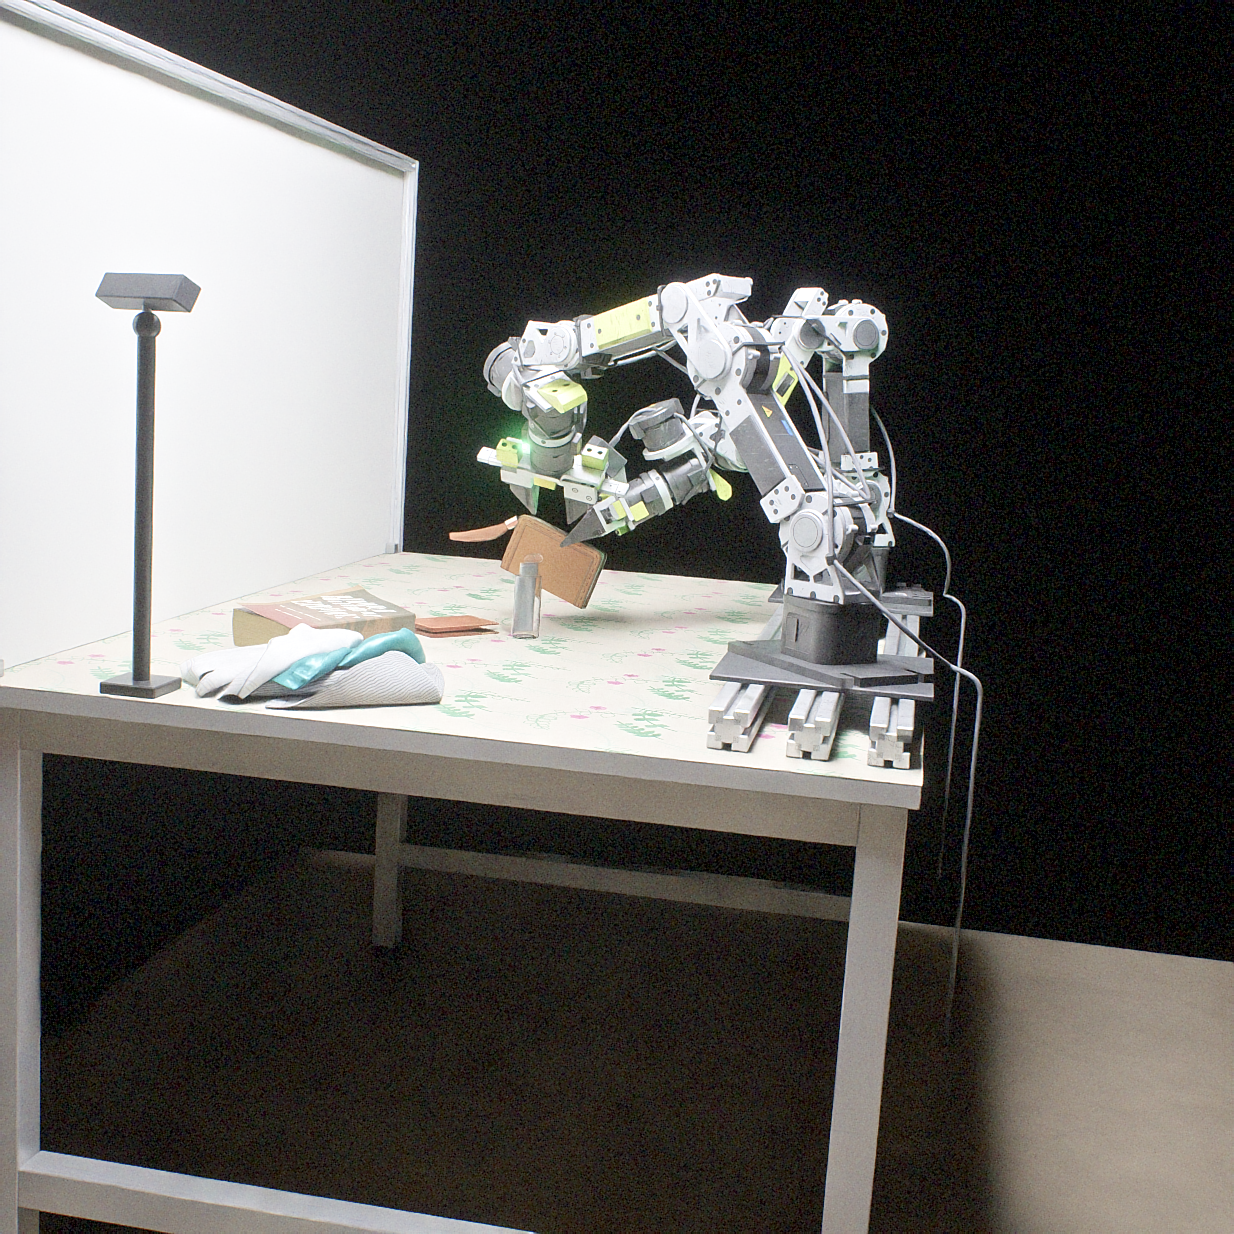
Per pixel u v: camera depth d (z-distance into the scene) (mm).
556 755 1486
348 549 2637
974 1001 2886
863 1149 1493
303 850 3506
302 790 3506
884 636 2249
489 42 3201
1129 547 3100
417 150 3261
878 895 1456
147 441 1556
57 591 1752
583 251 3224
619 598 2453
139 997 2672
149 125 1857
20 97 1597
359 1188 2108
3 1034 1657
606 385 3254
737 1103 2423
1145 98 2979
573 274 3235
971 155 3053
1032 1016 2834
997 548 3149
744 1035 2674
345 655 1629
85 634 1820
